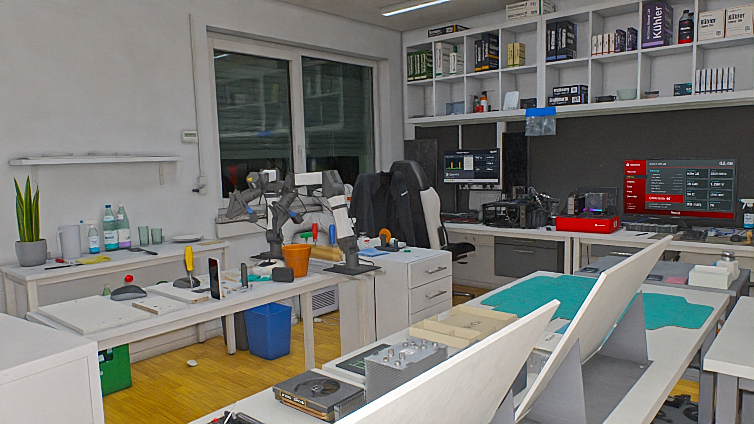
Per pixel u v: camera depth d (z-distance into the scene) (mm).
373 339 3138
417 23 5190
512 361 656
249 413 1009
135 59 3459
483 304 1683
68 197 3199
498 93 4894
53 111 3113
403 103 5614
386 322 3057
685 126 3946
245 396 2996
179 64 3692
